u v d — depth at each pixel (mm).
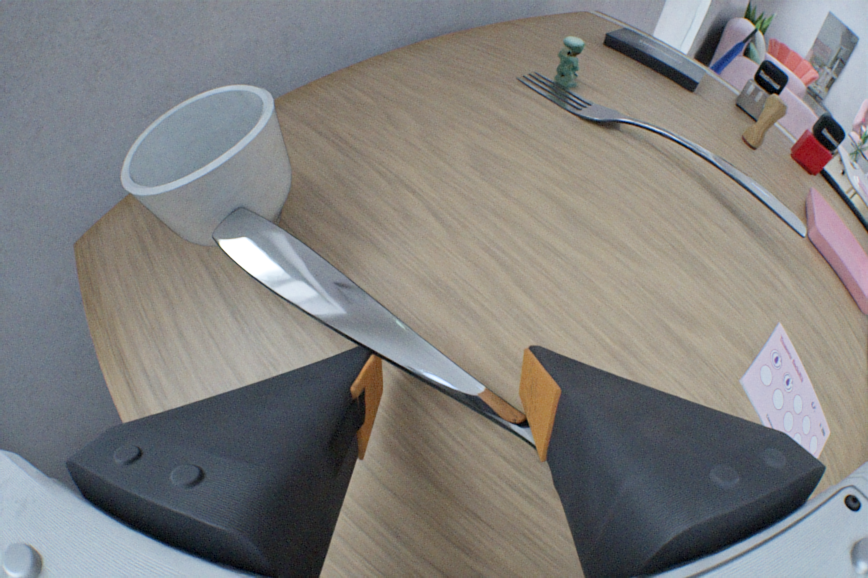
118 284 127
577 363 80
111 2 80
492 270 130
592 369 75
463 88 187
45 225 142
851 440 84
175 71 153
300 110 177
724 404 105
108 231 141
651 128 152
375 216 141
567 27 260
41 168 117
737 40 866
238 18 153
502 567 84
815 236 139
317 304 91
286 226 139
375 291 126
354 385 70
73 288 192
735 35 853
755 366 110
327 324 90
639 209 147
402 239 136
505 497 95
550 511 93
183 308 122
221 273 129
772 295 128
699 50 1149
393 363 89
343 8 198
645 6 468
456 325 121
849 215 173
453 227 139
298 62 217
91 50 95
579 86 197
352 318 90
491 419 89
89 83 110
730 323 121
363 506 94
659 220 144
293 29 189
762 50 1132
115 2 82
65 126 116
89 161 147
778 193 166
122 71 123
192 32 139
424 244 135
